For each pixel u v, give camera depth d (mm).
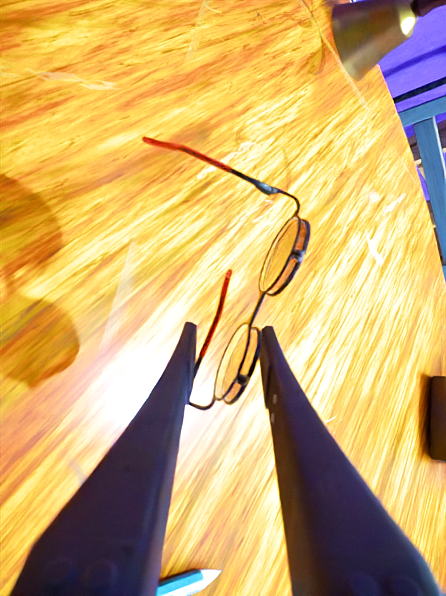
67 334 174
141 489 79
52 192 174
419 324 491
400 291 456
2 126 162
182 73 237
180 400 115
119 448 90
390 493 392
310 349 311
